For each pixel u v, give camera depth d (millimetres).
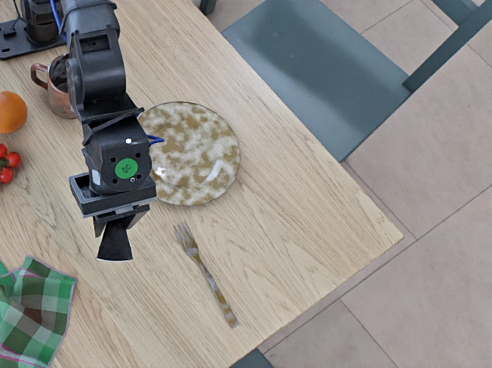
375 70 1584
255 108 1212
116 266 1114
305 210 1144
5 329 1046
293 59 1597
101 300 1095
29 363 1032
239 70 1239
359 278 1877
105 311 1089
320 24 1630
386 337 1820
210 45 1258
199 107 1197
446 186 1968
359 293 1863
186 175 1164
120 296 1097
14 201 1156
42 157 1183
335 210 1144
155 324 1080
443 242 1910
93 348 1069
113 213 862
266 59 1598
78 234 1134
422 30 2152
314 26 1628
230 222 1138
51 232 1136
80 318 1085
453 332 1823
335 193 1154
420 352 1806
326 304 1853
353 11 2180
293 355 1807
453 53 1424
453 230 1922
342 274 1105
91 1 780
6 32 1250
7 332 1049
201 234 1132
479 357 1800
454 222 1930
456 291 1862
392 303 1852
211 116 1191
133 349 1067
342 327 1831
